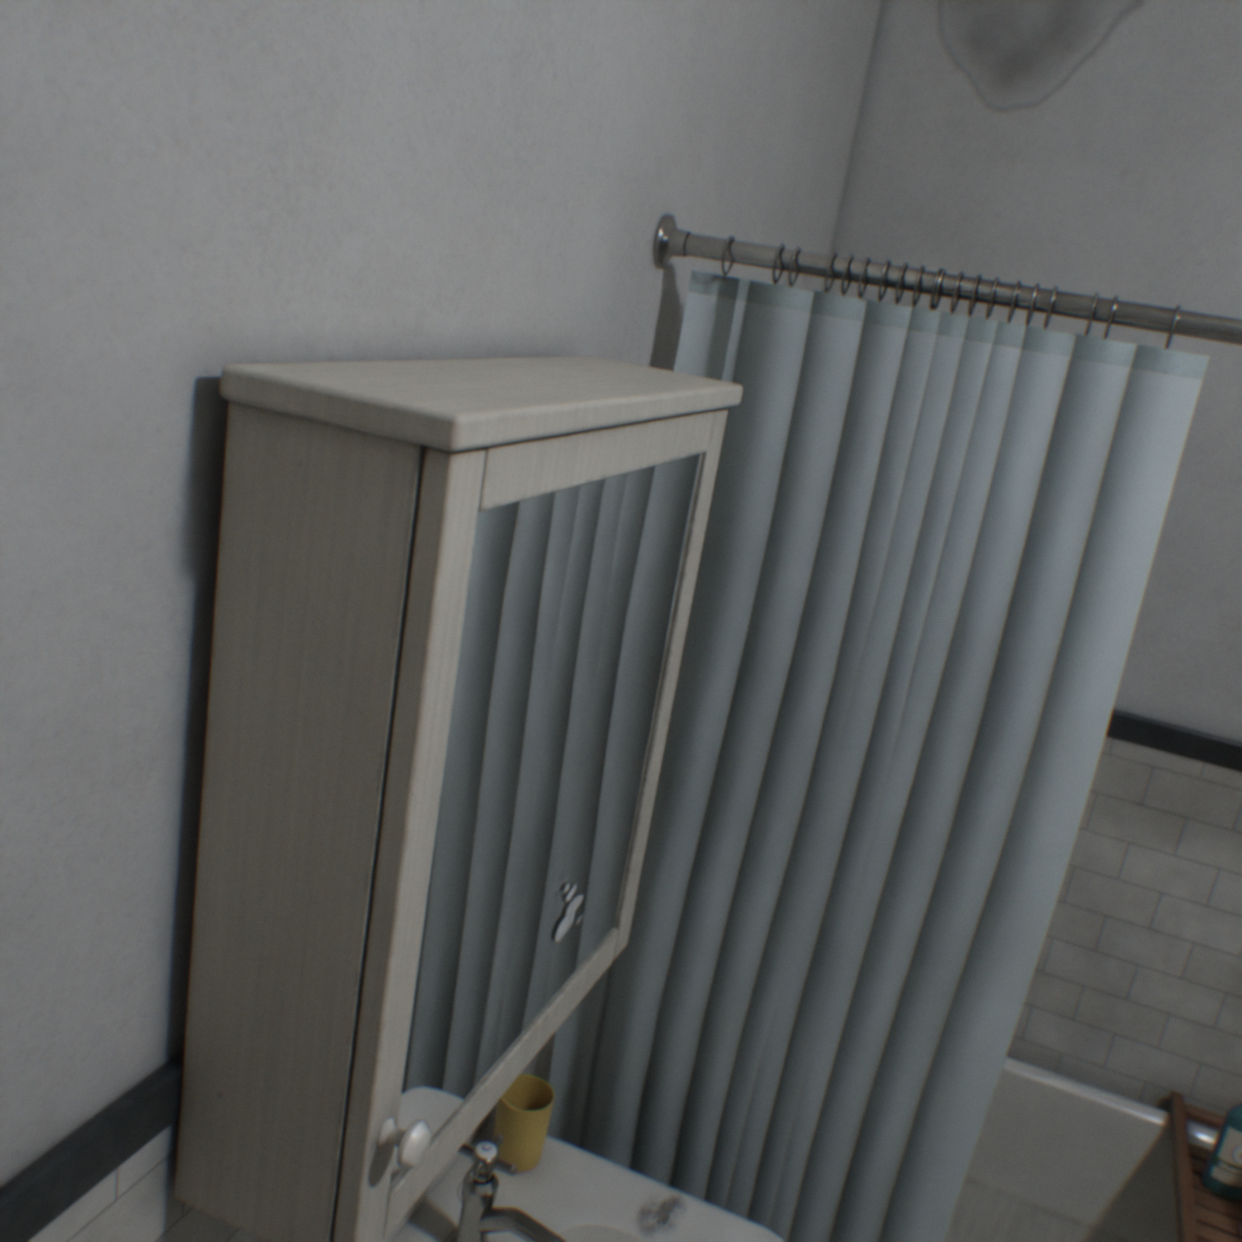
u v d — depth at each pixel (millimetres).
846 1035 1540
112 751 773
